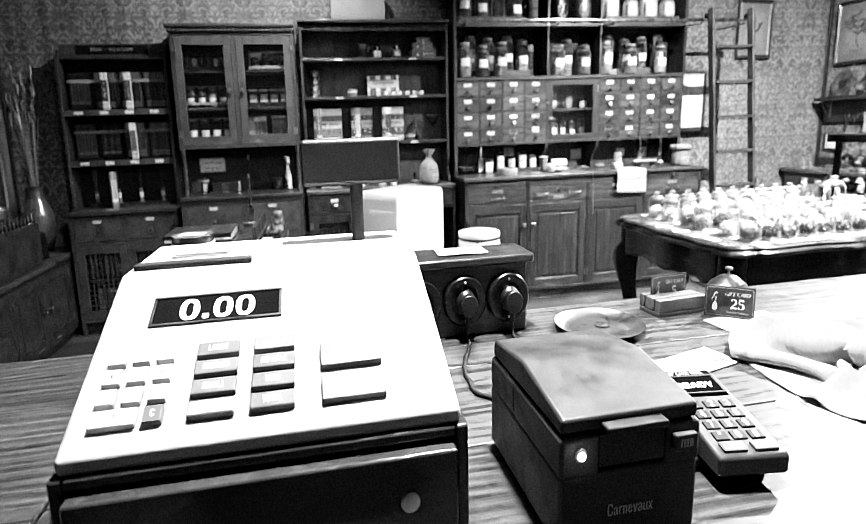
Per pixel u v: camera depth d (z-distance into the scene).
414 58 4.341
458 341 0.992
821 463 0.611
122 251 4.047
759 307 1.111
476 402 0.772
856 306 1.096
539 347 0.598
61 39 4.025
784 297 1.165
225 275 0.627
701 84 5.097
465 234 3.883
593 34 4.676
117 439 0.457
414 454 0.482
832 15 5.237
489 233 3.863
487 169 4.614
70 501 0.434
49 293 3.680
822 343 0.818
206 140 4.073
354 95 4.309
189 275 0.624
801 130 5.400
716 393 0.661
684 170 4.594
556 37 4.732
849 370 0.760
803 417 0.704
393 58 4.309
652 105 4.778
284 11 4.294
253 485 0.455
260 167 4.425
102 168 4.201
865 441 0.647
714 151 4.518
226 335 0.555
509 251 1.020
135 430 0.464
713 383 0.678
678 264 2.711
